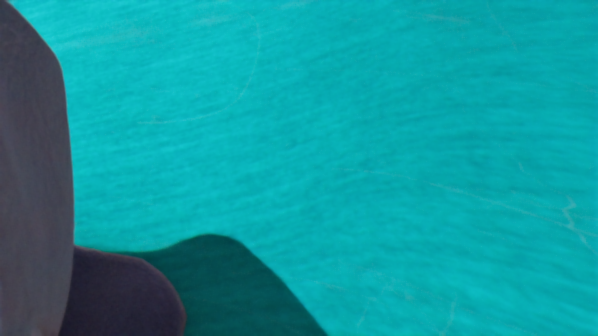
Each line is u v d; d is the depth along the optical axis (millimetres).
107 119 285
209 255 174
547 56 180
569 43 184
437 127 167
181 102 270
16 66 100
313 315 131
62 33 394
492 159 152
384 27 232
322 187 173
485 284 128
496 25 200
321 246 149
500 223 137
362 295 131
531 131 157
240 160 214
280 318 134
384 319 126
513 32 194
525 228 136
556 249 132
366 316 127
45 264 82
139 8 379
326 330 127
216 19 324
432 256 134
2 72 89
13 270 53
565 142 153
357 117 193
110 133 273
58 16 421
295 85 237
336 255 143
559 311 124
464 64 187
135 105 285
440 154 158
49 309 86
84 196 238
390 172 160
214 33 312
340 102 208
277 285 144
